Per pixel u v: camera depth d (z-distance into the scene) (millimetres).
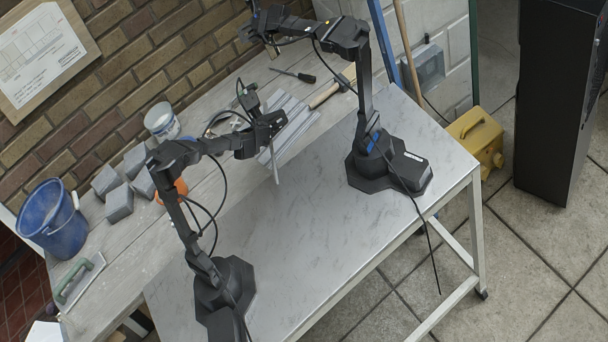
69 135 1233
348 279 1229
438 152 1449
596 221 2336
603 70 1919
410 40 1870
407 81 1942
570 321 2077
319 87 1612
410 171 1341
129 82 1339
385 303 2085
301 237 1285
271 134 1279
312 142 1460
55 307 983
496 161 2355
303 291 1204
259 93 1597
